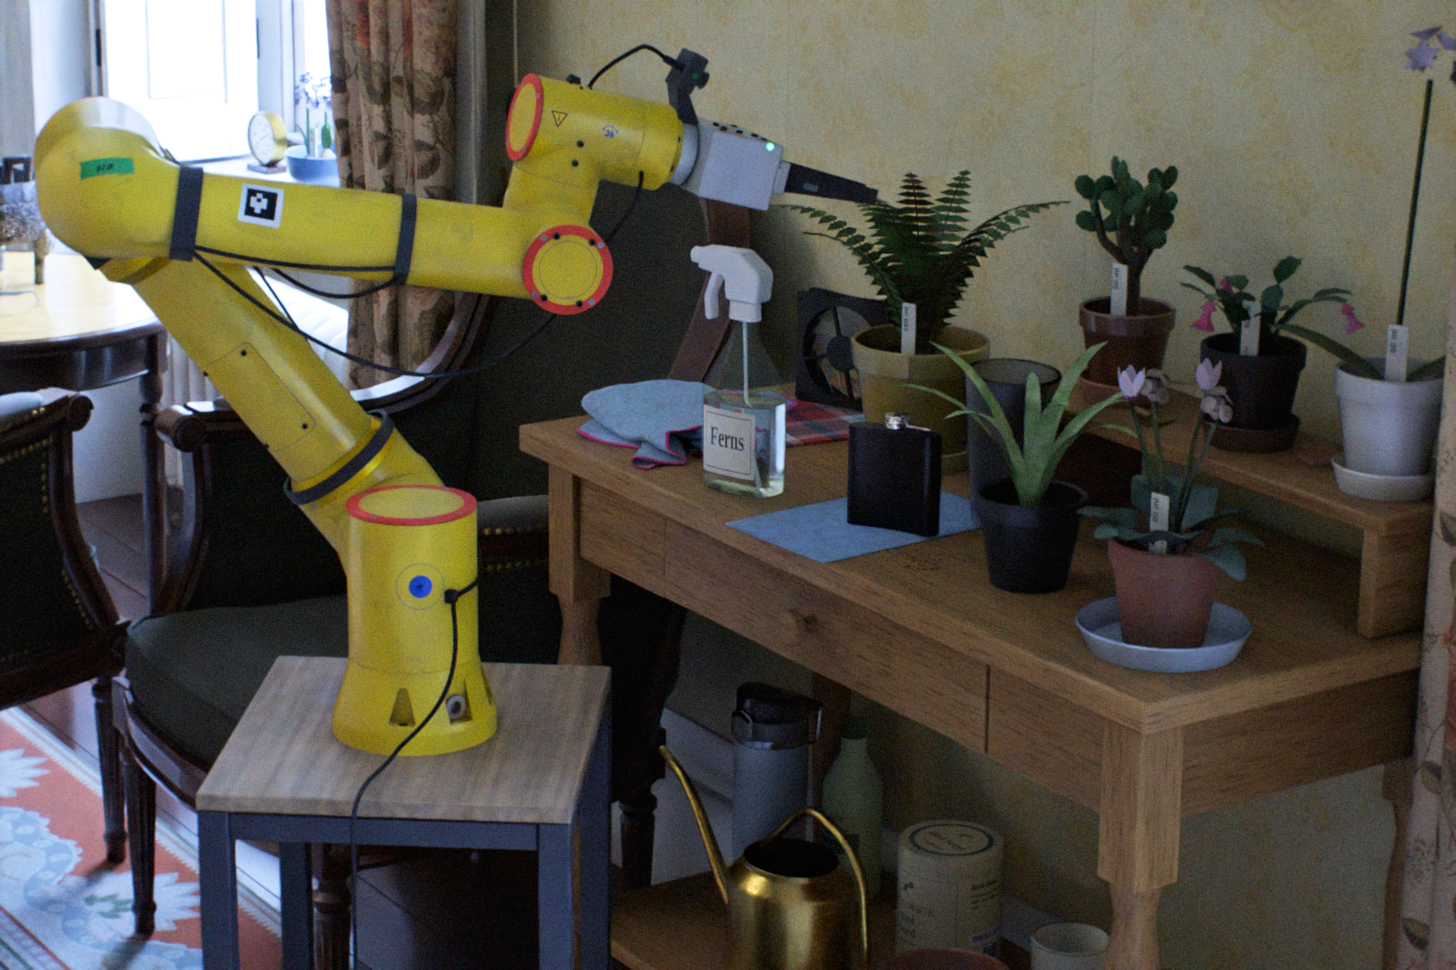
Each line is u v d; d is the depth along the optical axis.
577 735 2.936
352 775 2.834
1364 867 3.067
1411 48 2.862
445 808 2.777
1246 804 3.196
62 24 5.524
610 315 3.878
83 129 2.784
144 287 2.897
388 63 4.134
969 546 3.012
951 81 3.423
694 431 3.307
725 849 3.985
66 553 3.988
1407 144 2.883
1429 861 2.783
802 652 3.067
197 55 5.578
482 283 2.822
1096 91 3.229
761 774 3.458
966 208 3.433
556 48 4.090
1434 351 2.893
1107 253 3.251
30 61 5.517
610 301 3.879
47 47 5.519
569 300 2.828
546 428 3.392
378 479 2.970
